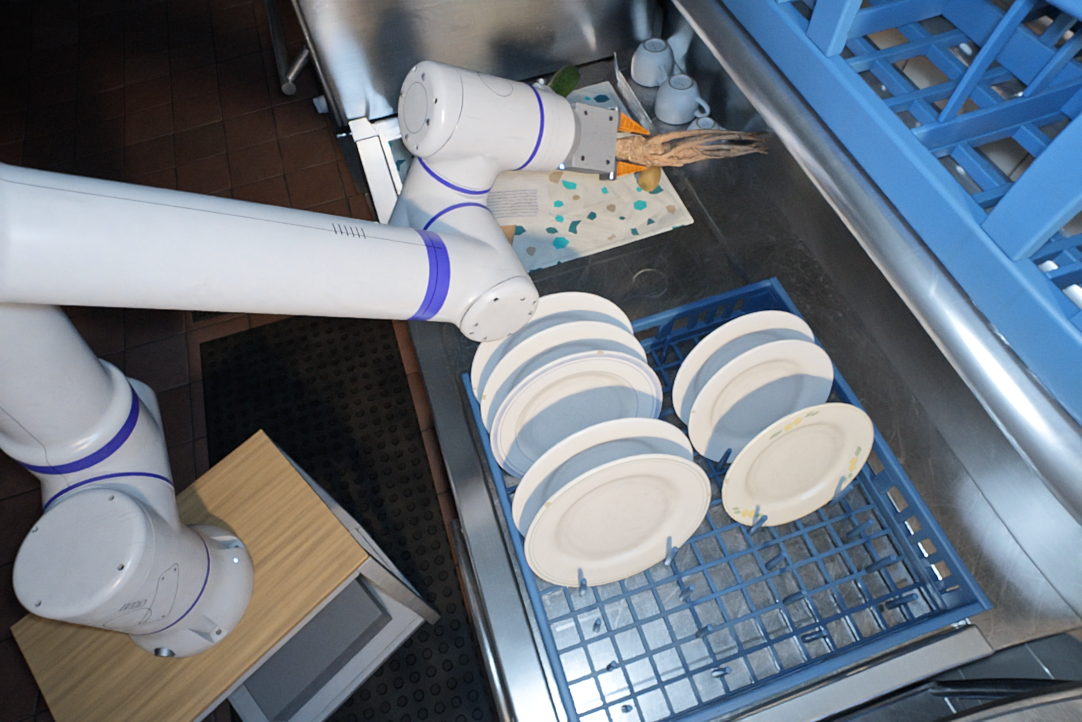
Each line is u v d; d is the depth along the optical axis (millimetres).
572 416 848
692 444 953
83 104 2811
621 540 814
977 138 336
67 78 2909
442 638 1640
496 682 998
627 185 1219
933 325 307
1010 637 787
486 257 701
